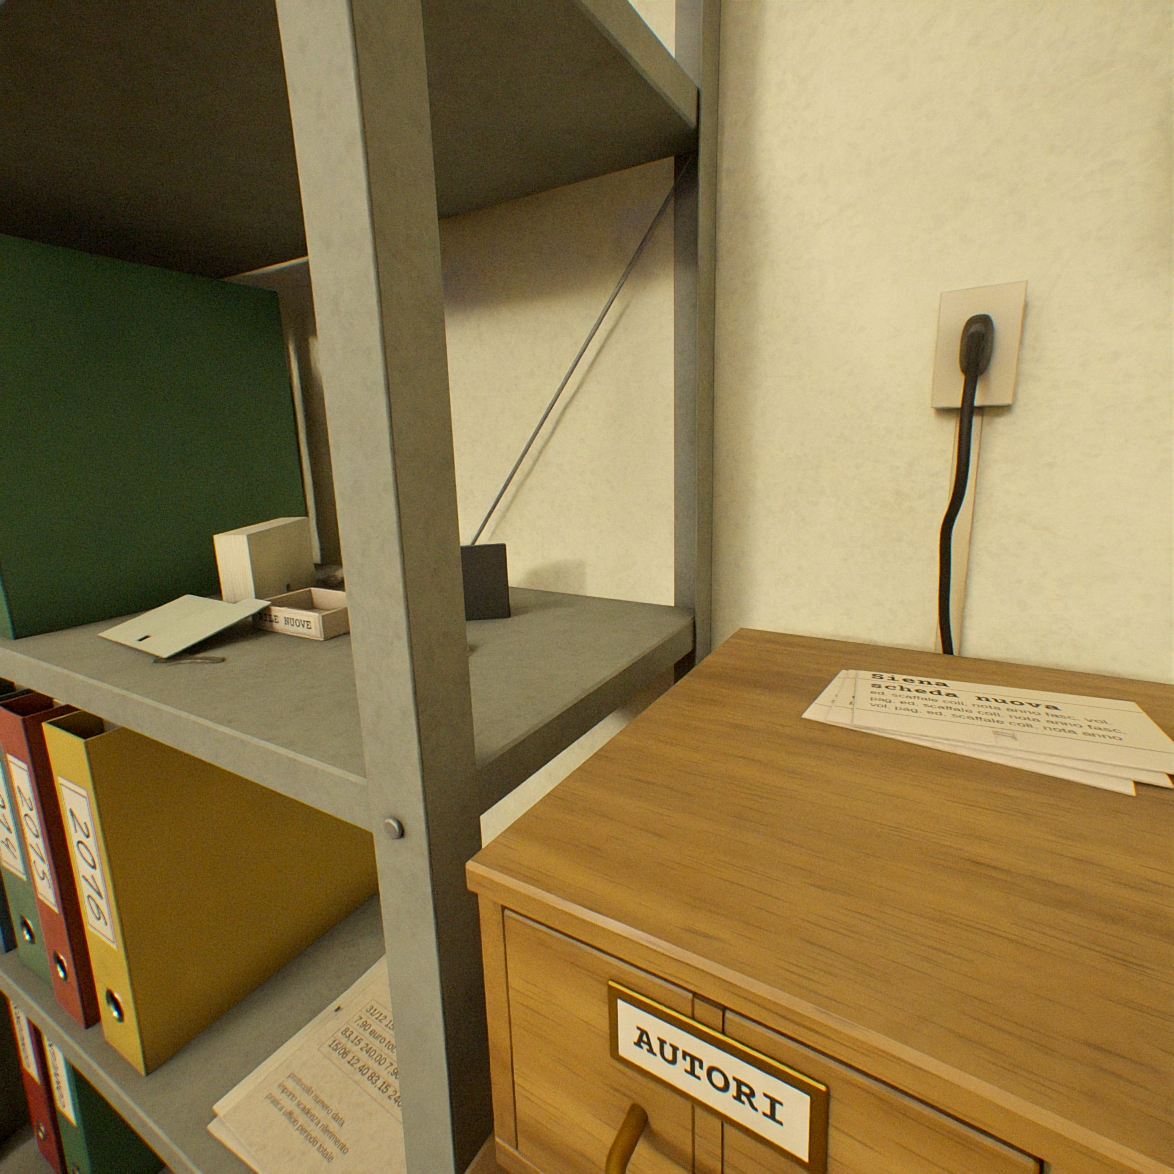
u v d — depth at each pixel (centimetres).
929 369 45.7
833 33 44.9
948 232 43.6
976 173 42.3
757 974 17.0
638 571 61.3
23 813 59.8
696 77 47.8
